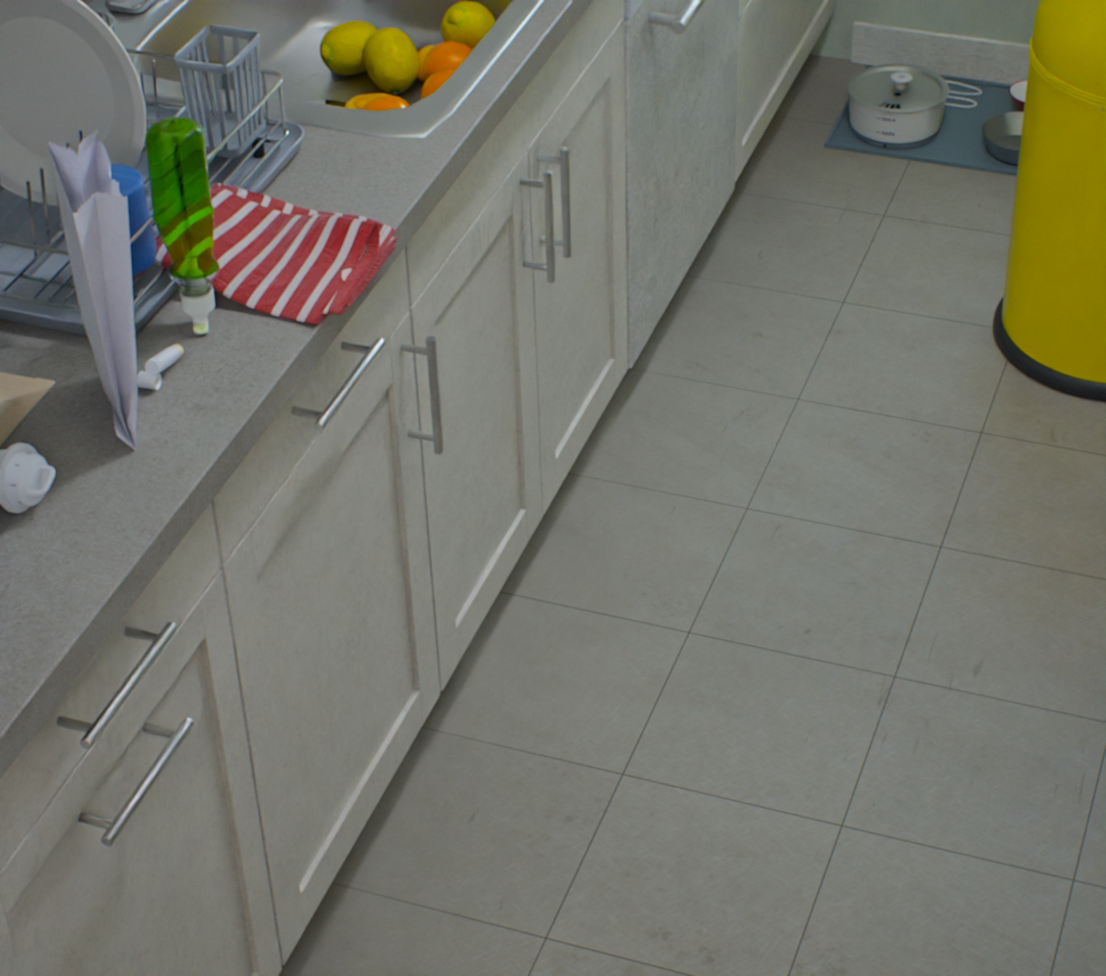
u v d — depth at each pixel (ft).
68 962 7.257
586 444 12.234
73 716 6.916
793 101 15.153
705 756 10.361
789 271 13.524
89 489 7.143
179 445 7.312
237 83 8.381
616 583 11.327
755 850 9.902
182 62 8.330
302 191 8.544
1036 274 12.296
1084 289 12.098
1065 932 9.497
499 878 9.812
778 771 10.274
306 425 8.187
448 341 9.506
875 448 12.142
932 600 11.166
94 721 6.808
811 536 11.577
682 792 10.187
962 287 13.342
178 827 7.860
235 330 7.823
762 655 10.884
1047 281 12.241
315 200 8.490
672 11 11.611
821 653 10.885
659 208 12.086
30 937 6.980
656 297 12.369
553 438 11.096
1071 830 9.947
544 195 9.893
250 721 8.213
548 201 9.901
